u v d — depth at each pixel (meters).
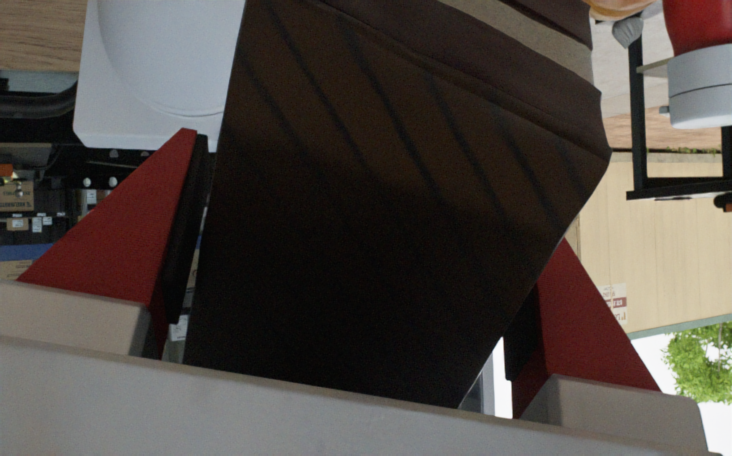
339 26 0.081
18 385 0.065
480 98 0.082
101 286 0.097
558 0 0.110
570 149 0.084
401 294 0.104
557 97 0.089
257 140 0.093
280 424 0.067
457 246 0.096
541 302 0.110
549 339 0.106
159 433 0.065
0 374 0.065
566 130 0.083
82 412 0.064
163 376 0.067
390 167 0.091
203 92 0.461
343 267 0.103
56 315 0.091
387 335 0.109
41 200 9.394
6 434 0.062
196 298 0.114
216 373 0.070
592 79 0.099
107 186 4.456
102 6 0.441
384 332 0.109
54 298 0.092
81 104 0.480
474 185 0.090
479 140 0.085
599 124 0.088
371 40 0.081
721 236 11.985
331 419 0.068
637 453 0.072
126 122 0.479
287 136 0.092
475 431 0.070
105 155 3.187
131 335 0.091
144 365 0.068
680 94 0.284
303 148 0.092
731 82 0.268
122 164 3.228
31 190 8.562
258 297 0.111
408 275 0.101
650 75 2.530
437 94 0.083
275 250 0.104
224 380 0.068
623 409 0.099
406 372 0.113
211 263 0.108
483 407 7.865
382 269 0.102
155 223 0.105
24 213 8.493
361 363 0.115
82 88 0.483
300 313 0.111
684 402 0.101
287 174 0.095
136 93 0.477
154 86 0.459
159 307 0.104
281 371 0.120
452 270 0.099
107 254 0.100
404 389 0.116
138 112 0.482
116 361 0.068
